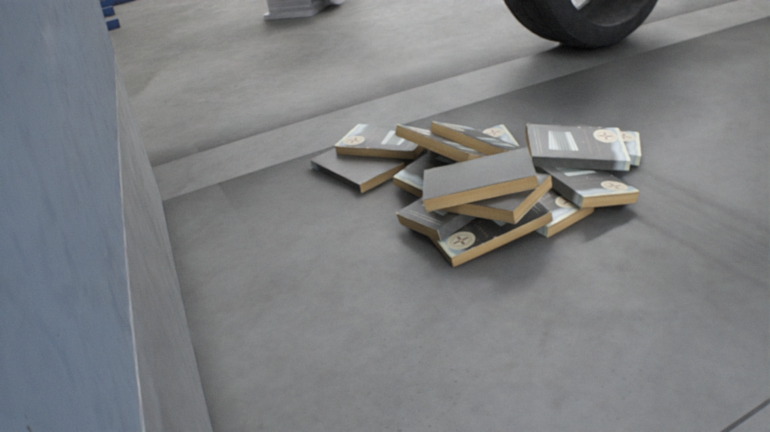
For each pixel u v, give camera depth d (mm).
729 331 770
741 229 952
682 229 977
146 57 2481
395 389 778
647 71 1592
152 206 949
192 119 1742
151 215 875
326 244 1089
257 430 748
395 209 1159
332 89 1786
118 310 382
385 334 869
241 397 799
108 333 329
